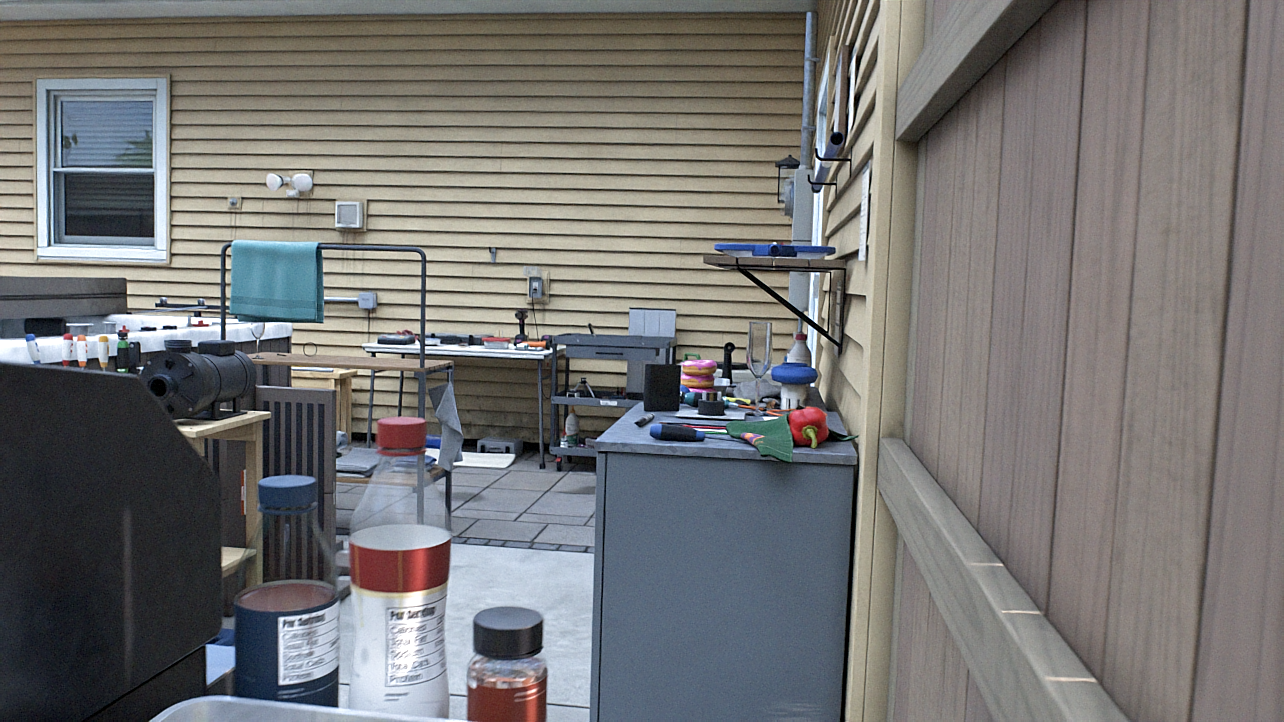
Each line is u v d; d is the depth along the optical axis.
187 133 6.994
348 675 2.950
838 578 1.840
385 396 6.943
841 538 1.833
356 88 6.798
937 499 1.235
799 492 1.837
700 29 6.441
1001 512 0.982
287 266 4.250
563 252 6.690
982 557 0.972
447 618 3.473
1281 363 0.449
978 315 1.136
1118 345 0.669
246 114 6.927
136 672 0.696
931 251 1.512
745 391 2.815
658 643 1.897
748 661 1.875
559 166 6.644
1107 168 0.706
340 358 4.544
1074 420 0.760
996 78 1.089
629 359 6.039
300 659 0.690
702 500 1.864
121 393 0.668
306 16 6.803
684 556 1.877
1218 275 0.517
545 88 6.617
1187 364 0.552
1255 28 0.485
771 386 2.864
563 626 3.434
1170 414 0.573
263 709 0.661
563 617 3.526
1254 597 0.463
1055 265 0.827
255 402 3.538
